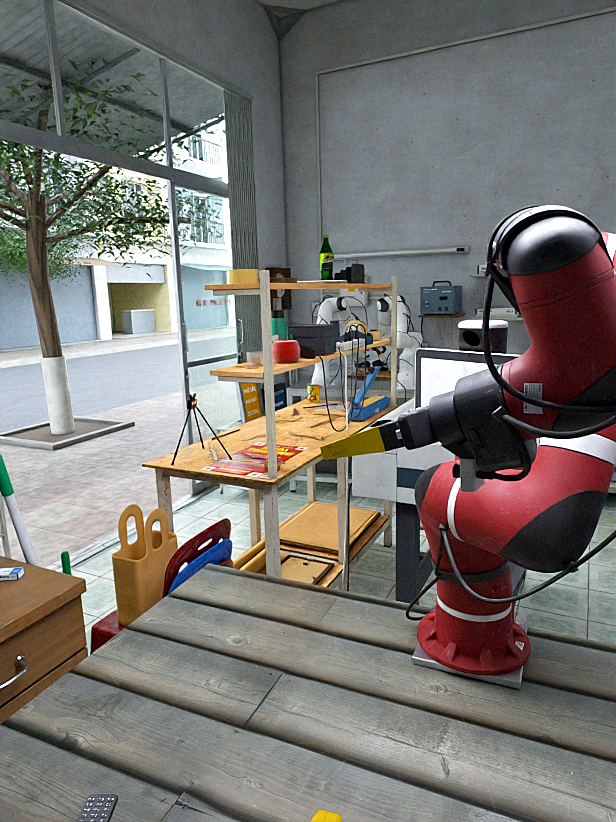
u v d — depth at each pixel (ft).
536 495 2.625
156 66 14.073
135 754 2.805
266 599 4.200
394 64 14.598
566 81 13.013
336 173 15.831
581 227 1.604
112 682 3.337
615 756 2.716
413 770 2.668
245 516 12.736
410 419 1.988
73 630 3.995
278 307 7.612
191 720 3.021
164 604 4.170
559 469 2.606
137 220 19.919
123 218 19.212
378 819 2.425
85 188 19.400
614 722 2.927
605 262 1.620
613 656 3.448
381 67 14.754
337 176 15.835
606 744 2.788
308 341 7.905
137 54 13.393
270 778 2.645
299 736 2.891
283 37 15.756
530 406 1.763
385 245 15.609
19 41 12.013
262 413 14.361
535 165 13.619
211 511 13.093
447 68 14.065
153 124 17.312
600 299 1.601
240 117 14.345
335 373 17.031
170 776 2.671
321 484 14.731
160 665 3.479
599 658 3.433
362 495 6.903
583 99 12.934
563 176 13.404
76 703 3.171
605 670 3.325
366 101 15.090
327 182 15.997
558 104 13.169
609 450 2.588
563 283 1.603
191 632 3.813
